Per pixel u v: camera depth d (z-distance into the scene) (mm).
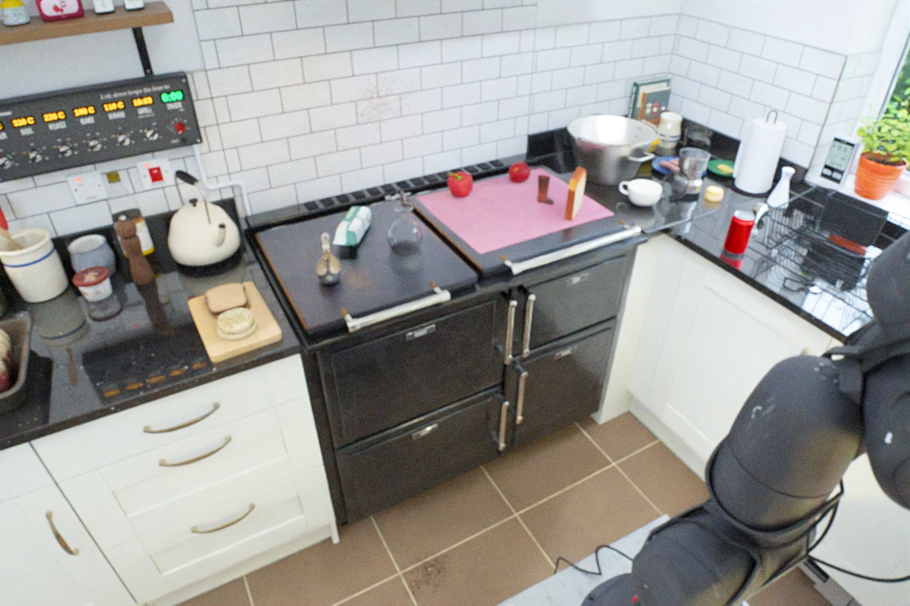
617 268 1849
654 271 2004
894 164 1896
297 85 1721
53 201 1553
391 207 1890
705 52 2242
